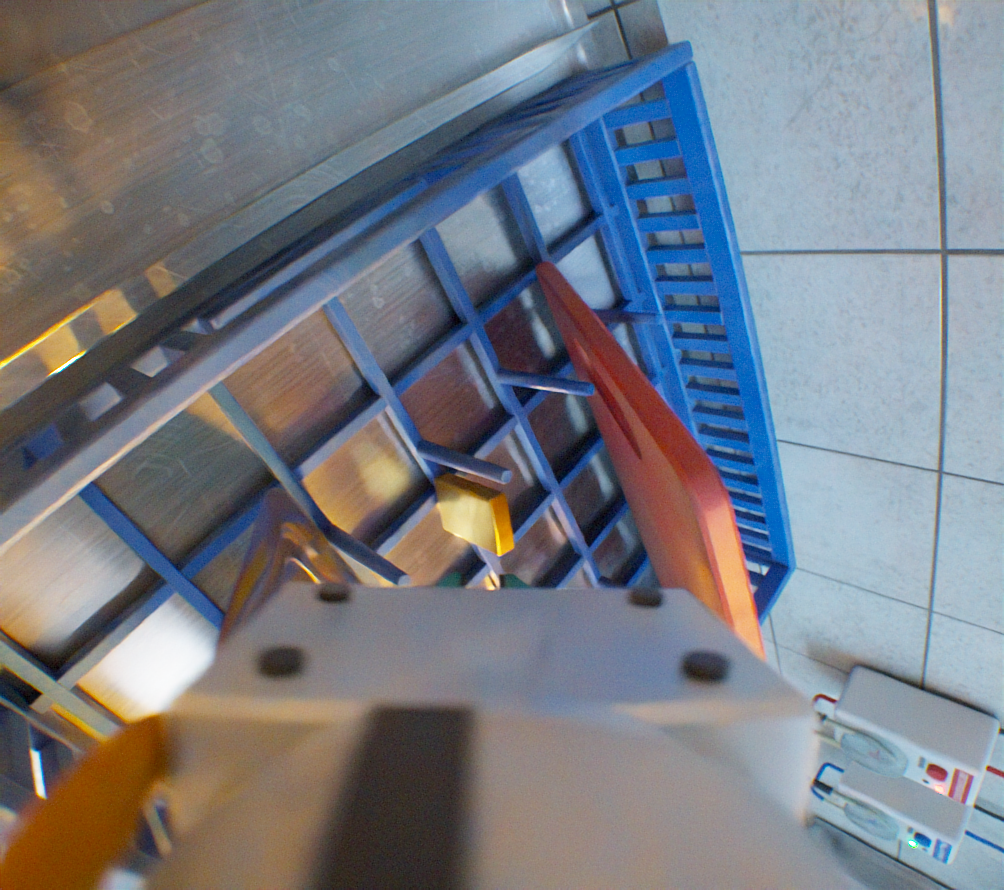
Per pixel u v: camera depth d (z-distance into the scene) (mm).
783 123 377
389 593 100
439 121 327
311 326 323
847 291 426
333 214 319
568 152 423
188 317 266
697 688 67
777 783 63
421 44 331
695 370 510
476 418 413
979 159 313
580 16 387
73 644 270
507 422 415
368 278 340
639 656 76
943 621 573
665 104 366
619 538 552
